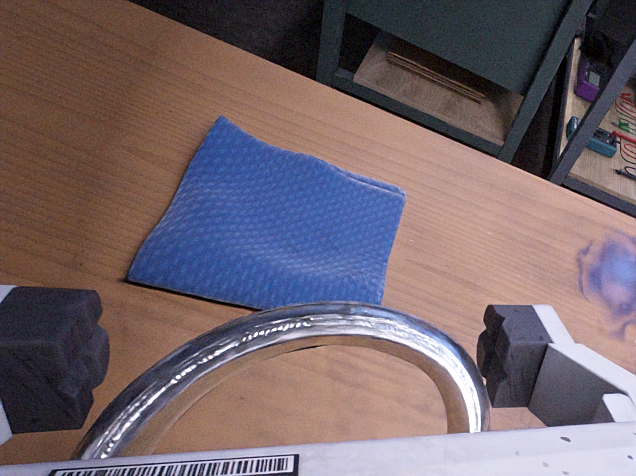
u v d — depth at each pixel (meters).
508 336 0.107
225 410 0.311
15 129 0.342
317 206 0.404
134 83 0.397
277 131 0.430
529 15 1.390
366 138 0.468
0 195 0.319
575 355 0.106
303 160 0.411
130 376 0.299
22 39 0.377
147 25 0.430
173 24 0.442
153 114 0.390
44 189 0.331
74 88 0.374
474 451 0.067
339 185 0.421
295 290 0.348
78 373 0.085
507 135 1.640
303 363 0.344
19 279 0.300
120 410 0.085
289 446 0.062
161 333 0.317
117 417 0.084
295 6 1.873
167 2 1.634
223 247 0.342
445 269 0.431
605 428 0.078
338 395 0.343
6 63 0.363
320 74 1.531
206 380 0.094
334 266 0.376
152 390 0.086
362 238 0.406
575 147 1.650
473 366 0.109
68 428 0.084
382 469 0.061
